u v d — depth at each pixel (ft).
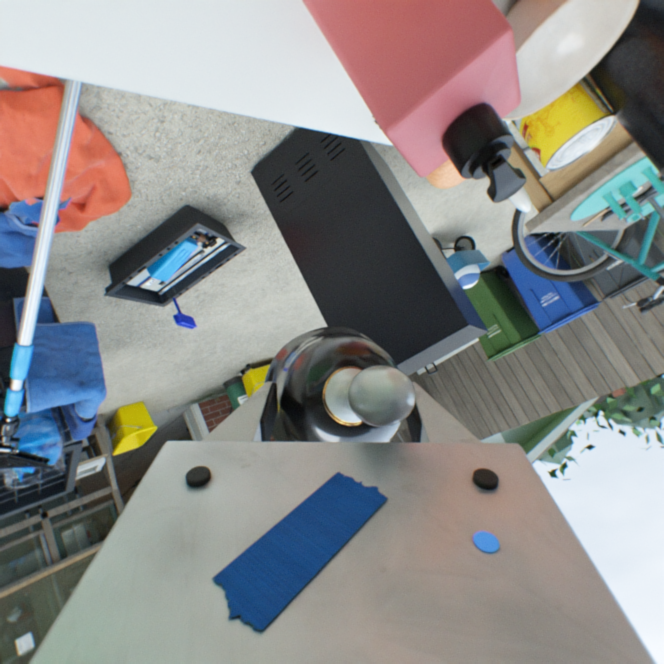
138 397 10.625
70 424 5.197
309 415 0.558
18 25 0.723
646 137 1.269
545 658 0.219
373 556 0.276
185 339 8.670
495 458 0.364
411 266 4.037
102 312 6.303
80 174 3.811
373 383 0.354
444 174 1.225
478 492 0.327
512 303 15.469
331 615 0.240
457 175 1.244
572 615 0.239
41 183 3.563
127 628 0.235
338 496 0.323
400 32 0.759
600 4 1.192
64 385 3.974
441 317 3.900
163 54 0.878
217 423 14.020
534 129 1.472
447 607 0.244
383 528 0.296
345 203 4.362
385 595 0.251
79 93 2.960
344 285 4.341
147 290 5.885
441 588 0.255
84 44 0.795
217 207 5.332
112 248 5.117
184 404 13.316
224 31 0.893
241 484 0.338
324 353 0.578
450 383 19.732
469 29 0.703
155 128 3.896
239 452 0.374
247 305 8.560
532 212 11.869
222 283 7.220
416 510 0.311
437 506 0.315
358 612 0.242
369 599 0.249
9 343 4.110
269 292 8.480
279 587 0.255
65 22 0.750
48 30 0.749
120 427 10.608
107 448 10.435
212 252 5.704
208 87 0.994
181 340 8.621
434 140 0.832
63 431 5.343
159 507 0.316
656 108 1.209
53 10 0.726
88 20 0.763
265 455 0.370
